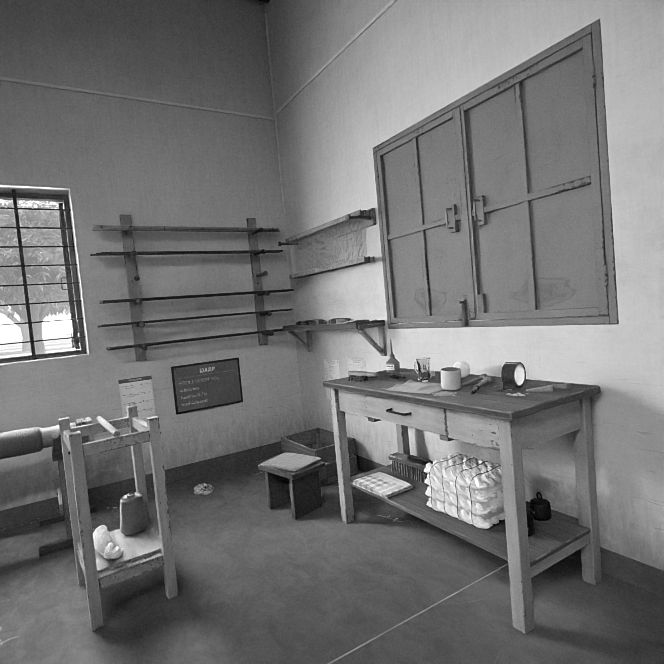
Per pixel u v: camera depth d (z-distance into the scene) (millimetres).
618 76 1578
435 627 1584
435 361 2459
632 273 1605
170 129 3289
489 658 1428
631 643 1435
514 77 1903
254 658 1517
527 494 2059
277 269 3715
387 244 2690
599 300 1706
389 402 2011
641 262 1577
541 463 1983
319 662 1474
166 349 3265
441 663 1425
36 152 2869
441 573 1894
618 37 1566
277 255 3716
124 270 3126
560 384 1716
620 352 1665
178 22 3322
